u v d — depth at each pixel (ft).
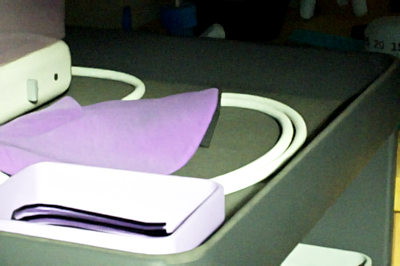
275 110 2.351
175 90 2.568
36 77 2.338
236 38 3.778
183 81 2.608
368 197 2.491
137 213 1.770
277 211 1.688
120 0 4.027
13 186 1.732
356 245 2.532
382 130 2.260
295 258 2.575
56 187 1.805
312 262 2.562
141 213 1.768
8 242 1.496
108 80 2.651
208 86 2.582
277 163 2.045
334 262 2.541
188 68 2.600
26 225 1.560
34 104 2.352
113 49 2.659
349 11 4.314
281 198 1.699
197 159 2.119
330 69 2.473
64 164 1.792
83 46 2.687
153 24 4.110
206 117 2.112
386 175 2.462
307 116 2.375
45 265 1.484
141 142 2.130
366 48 3.439
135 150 2.117
